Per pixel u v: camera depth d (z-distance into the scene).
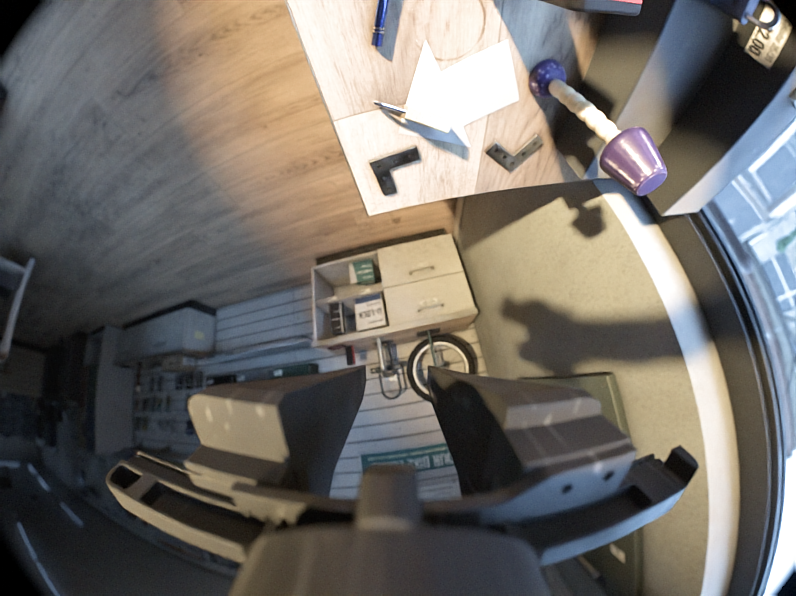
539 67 0.154
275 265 1.445
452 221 1.379
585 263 0.396
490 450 0.053
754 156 0.089
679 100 0.114
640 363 0.289
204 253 1.143
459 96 0.188
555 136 0.239
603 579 0.277
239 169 0.760
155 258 1.034
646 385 0.277
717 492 0.128
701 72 0.079
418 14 0.116
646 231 0.275
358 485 1.240
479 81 0.174
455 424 0.078
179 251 1.058
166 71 0.348
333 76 0.154
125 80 0.297
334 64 0.145
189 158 0.634
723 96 0.074
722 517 0.108
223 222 0.985
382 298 1.354
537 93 0.178
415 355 1.307
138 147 0.499
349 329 1.591
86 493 1.216
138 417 1.495
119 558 0.663
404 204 0.331
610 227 0.311
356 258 1.403
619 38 0.100
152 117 0.442
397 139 0.229
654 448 0.250
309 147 0.766
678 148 0.148
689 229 0.219
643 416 0.281
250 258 1.309
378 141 0.227
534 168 0.291
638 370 0.294
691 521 0.143
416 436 1.312
